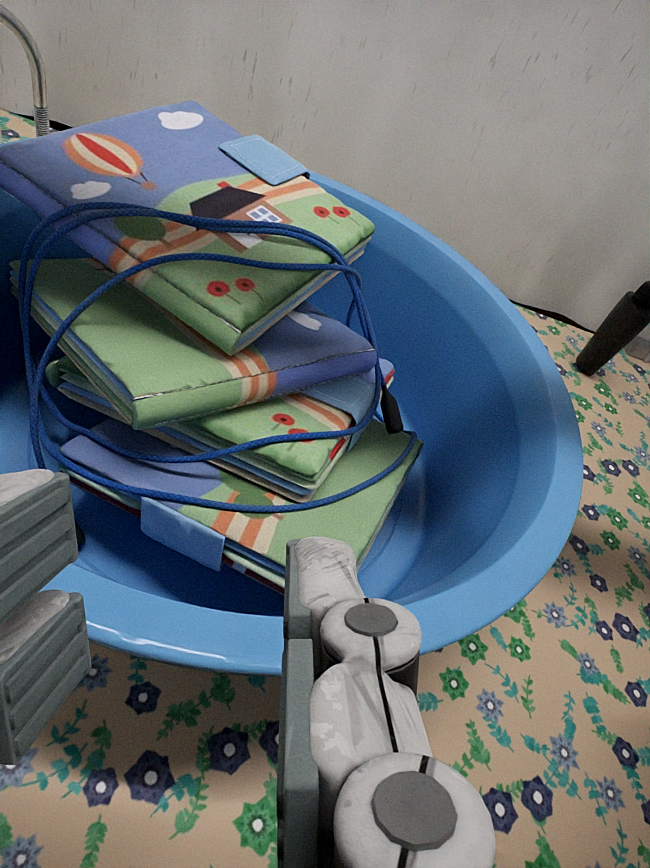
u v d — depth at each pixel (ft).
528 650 1.077
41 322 0.922
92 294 0.811
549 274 1.932
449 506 1.121
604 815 0.919
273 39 1.515
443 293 1.260
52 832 0.684
